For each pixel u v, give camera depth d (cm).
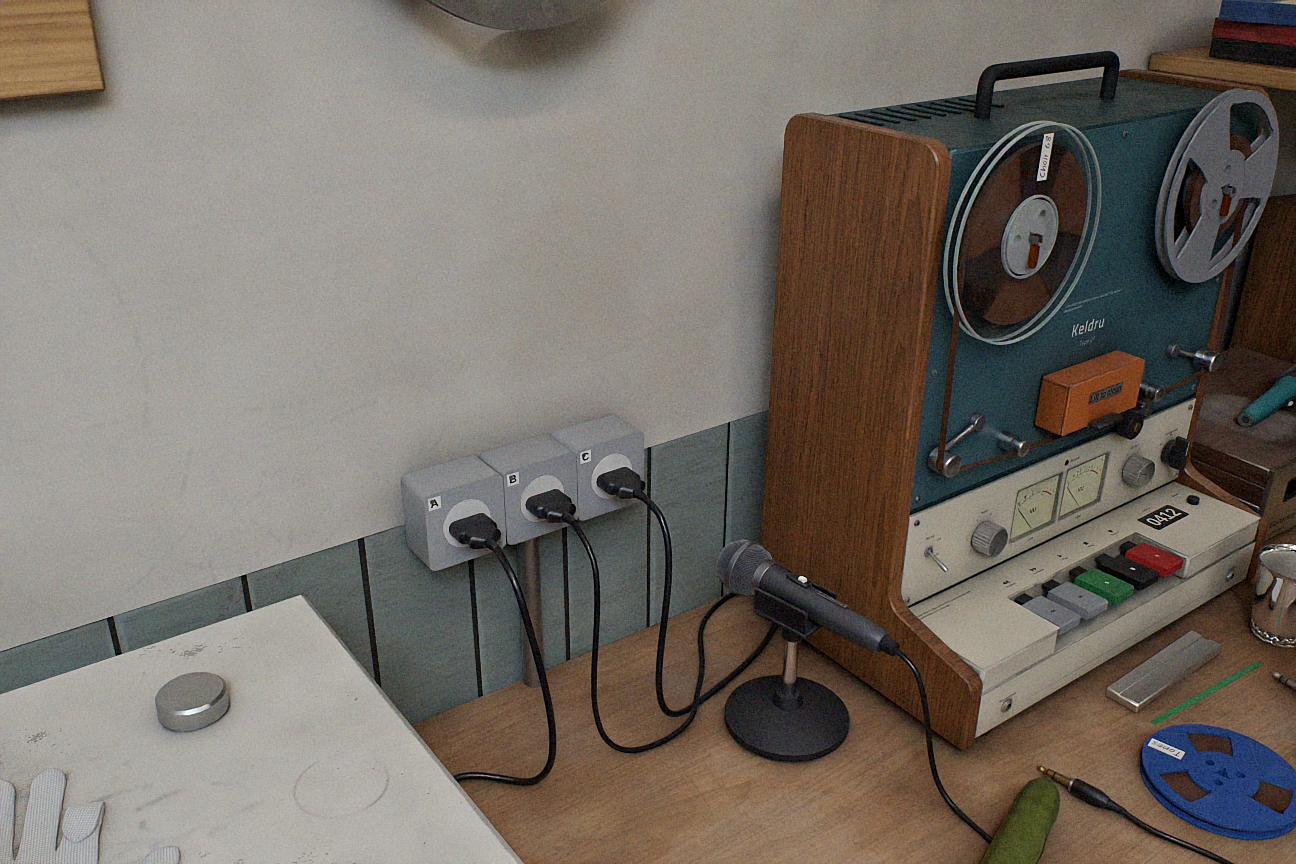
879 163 90.0
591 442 100.3
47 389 76.0
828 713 102.7
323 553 93.2
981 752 101.0
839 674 110.9
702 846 91.0
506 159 89.9
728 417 114.8
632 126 95.6
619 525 111.5
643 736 102.7
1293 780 96.1
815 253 98.5
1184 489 125.9
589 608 113.2
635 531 113.1
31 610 80.6
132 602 84.9
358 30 79.5
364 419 90.8
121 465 80.7
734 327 110.8
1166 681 108.3
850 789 96.8
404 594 99.4
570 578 110.3
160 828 64.8
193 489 84.5
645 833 92.3
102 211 74.0
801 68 104.1
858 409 99.1
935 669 99.4
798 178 97.9
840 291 97.2
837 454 102.8
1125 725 104.3
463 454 97.6
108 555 82.5
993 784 97.4
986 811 94.6
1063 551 114.1
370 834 64.5
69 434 77.9
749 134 103.3
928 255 88.5
